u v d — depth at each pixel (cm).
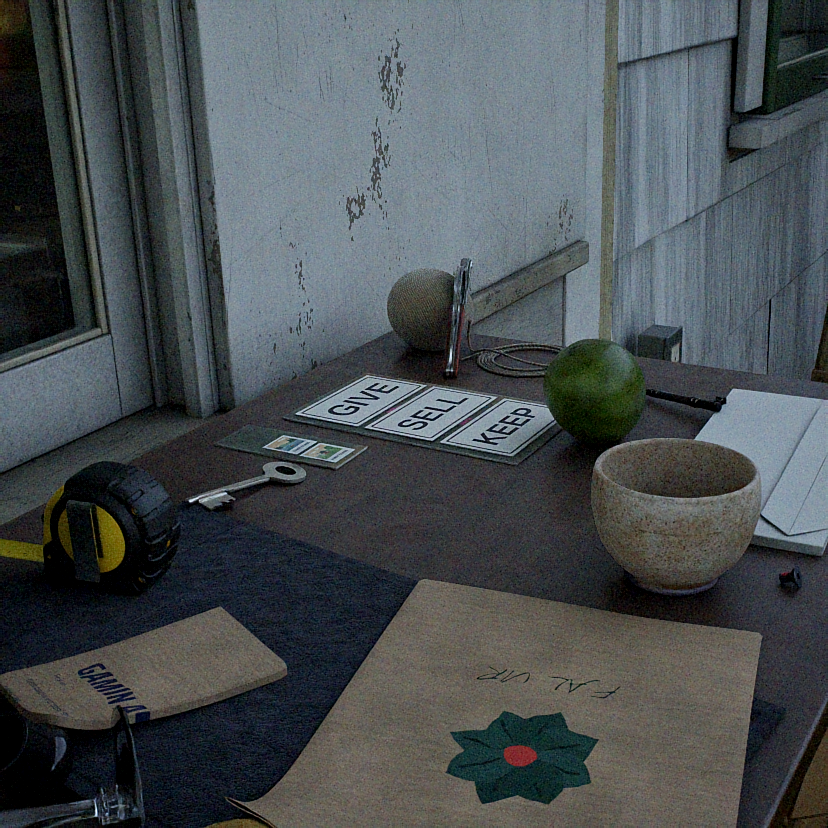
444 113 122.4
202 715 54.7
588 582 65.8
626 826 46.6
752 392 90.9
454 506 75.5
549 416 88.9
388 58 112.1
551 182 146.7
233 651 59.0
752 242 242.0
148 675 56.9
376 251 115.6
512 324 147.8
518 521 73.2
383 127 113.2
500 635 60.0
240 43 94.1
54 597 65.6
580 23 146.6
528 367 100.4
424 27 116.6
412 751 51.5
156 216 97.6
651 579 63.2
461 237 129.5
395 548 70.5
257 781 50.2
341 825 46.9
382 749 51.7
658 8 178.2
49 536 65.2
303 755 51.4
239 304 99.1
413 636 60.1
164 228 97.6
